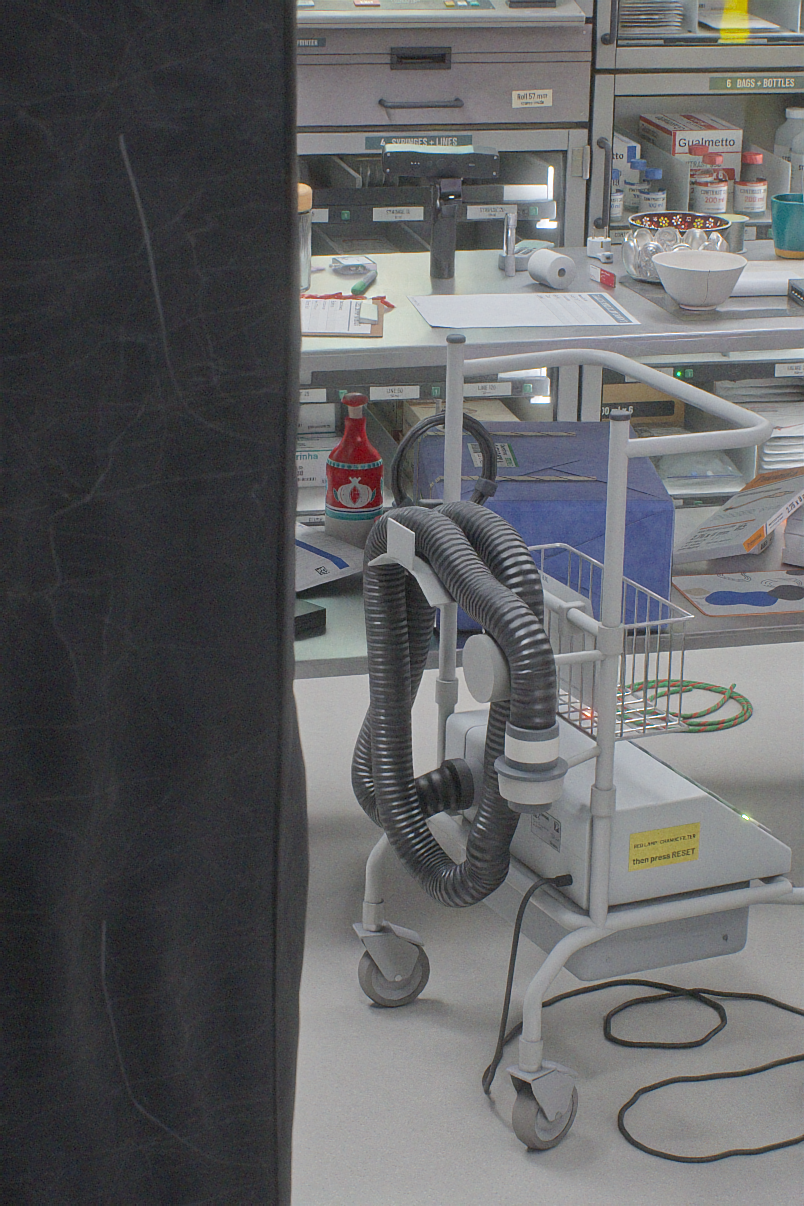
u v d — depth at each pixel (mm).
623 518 3470
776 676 5385
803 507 4553
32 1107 1722
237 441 1662
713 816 3689
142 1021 1747
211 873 1741
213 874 1742
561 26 5426
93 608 1645
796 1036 3997
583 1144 3699
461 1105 3791
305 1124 3734
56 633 1640
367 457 4565
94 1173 1755
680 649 4279
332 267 4469
